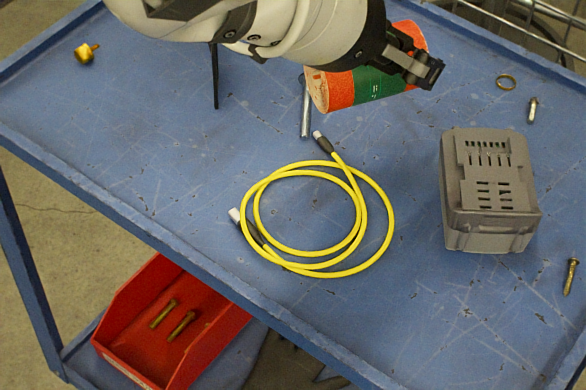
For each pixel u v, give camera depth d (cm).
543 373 74.1
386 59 67.3
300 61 61.2
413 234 82.2
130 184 84.6
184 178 85.3
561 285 79.4
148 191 84.2
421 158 87.8
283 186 85.1
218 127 89.4
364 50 64.0
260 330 137.3
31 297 114.5
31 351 156.1
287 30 54.2
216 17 52.2
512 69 95.8
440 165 83.8
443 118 91.1
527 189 79.6
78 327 159.3
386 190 85.2
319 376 133.0
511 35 156.2
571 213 84.3
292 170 86.3
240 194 84.4
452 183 79.7
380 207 84.0
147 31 48.1
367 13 61.6
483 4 142.0
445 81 94.4
